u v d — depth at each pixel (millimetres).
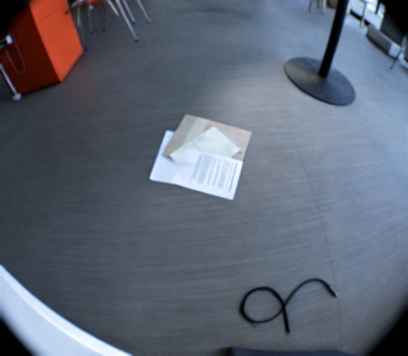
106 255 634
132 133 883
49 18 839
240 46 1237
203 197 730
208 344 492
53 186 768
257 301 554
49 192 755
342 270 571
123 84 1068
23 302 142
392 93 1065
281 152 811
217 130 866
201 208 711
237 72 1077
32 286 554
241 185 747
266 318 524
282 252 625
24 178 795
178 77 1066
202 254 636
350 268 570
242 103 950
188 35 1343
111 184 765
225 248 642
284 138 844
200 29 1397
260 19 1536
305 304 532
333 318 492
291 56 1187
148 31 1436
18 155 870
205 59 1152
